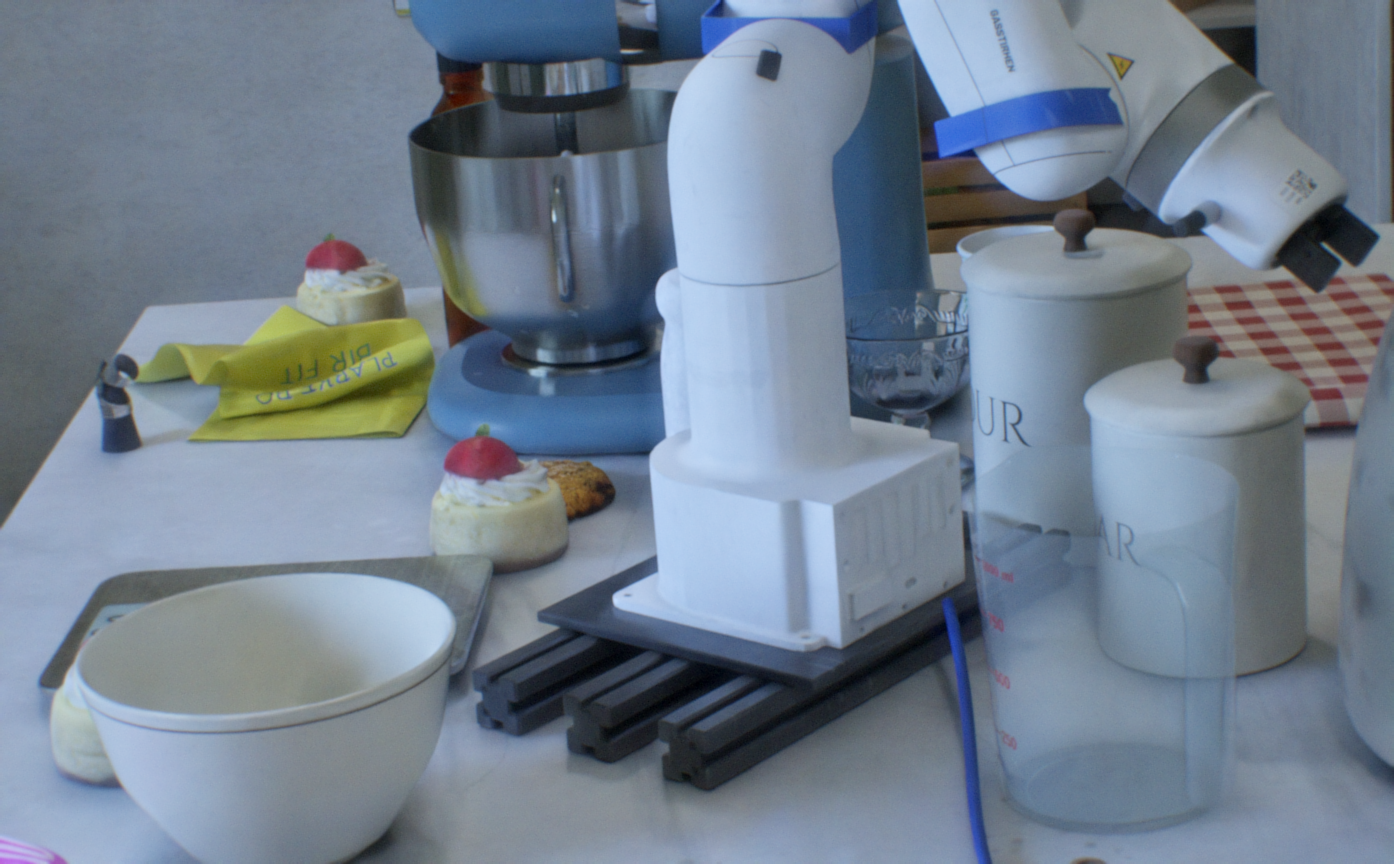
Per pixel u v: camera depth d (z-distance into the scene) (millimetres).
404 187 4121
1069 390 1629
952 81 1392
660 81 4075
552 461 1843
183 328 2254
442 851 1383
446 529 1723
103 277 4162
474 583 1655
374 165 4112
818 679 1450
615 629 1527
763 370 1489
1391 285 2113
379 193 4124
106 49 4064
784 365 1489
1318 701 1472
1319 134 4614
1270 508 1485
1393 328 1339
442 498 1730
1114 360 1624
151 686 1421
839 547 1467
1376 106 4237
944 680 1529
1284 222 1377
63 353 4196
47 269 4159
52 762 1509
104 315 4179
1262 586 1495
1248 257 1388
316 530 1809
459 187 1884
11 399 4217
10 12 4049
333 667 1451
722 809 1404
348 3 4043
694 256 1486
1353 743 1424
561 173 1858
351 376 2023
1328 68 4516
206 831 1333
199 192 4124
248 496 1877
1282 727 1447
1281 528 1493
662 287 1736
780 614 1487
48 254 4152
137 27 4055
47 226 4140
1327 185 1392
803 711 1472
